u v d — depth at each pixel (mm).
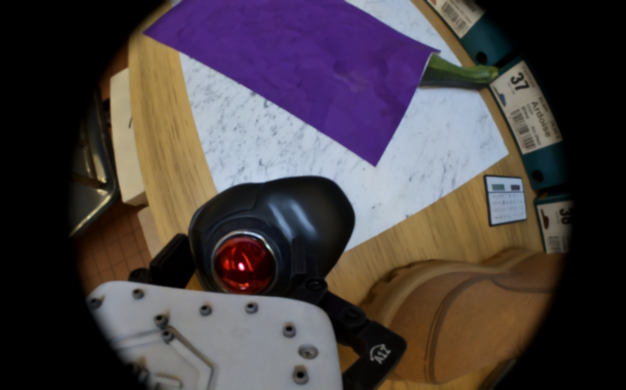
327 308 90
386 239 189
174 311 55
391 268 186
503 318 107
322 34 204
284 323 59
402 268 178
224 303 63
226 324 55
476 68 213
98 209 555
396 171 198
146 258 822
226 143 173
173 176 163
